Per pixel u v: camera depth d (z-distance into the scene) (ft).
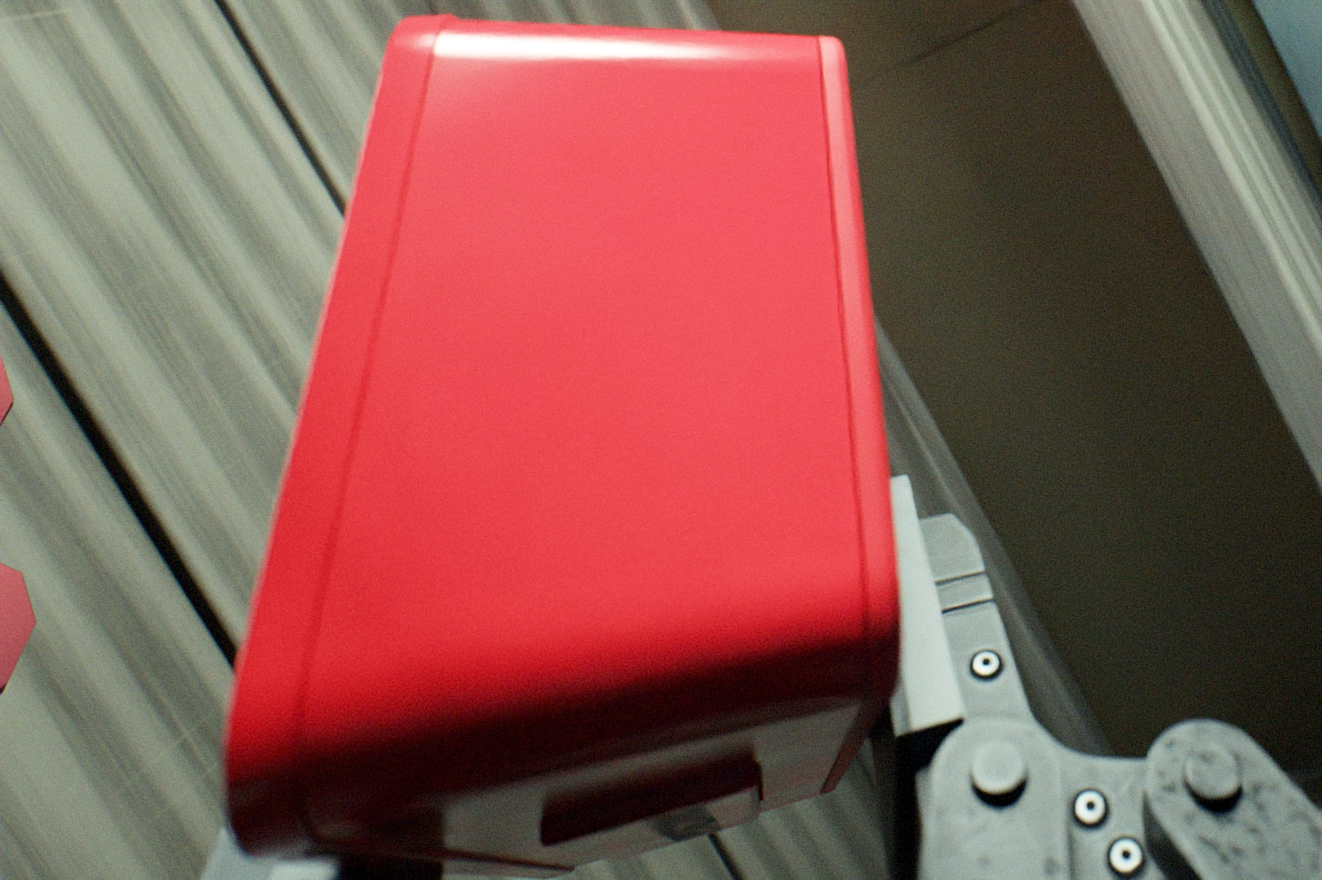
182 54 1.409
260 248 1.393
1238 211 1.106
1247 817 0.286
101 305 1.213
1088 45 1.774
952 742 0.303
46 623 1.061
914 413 1.790
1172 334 1.848
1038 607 2.015
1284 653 1.929
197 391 1.261
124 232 1.263
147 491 1.179
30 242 1.179
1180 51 1.116
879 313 1.957
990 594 0.377
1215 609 1.939
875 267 1.939
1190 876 0.274
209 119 1.405
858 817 1.882
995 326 1.914
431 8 1.796
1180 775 0.296
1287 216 1.266
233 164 1.407
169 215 1.314
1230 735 0.309
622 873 1.467
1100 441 1.918
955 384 1.955
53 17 1.293
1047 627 2.020
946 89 1.841
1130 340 1.866
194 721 1.130
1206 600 1.939
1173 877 0.281
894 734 0.310
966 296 1.914
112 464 1.176
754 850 1.667
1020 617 1.813
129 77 1.340
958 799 0.286
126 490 1.179
